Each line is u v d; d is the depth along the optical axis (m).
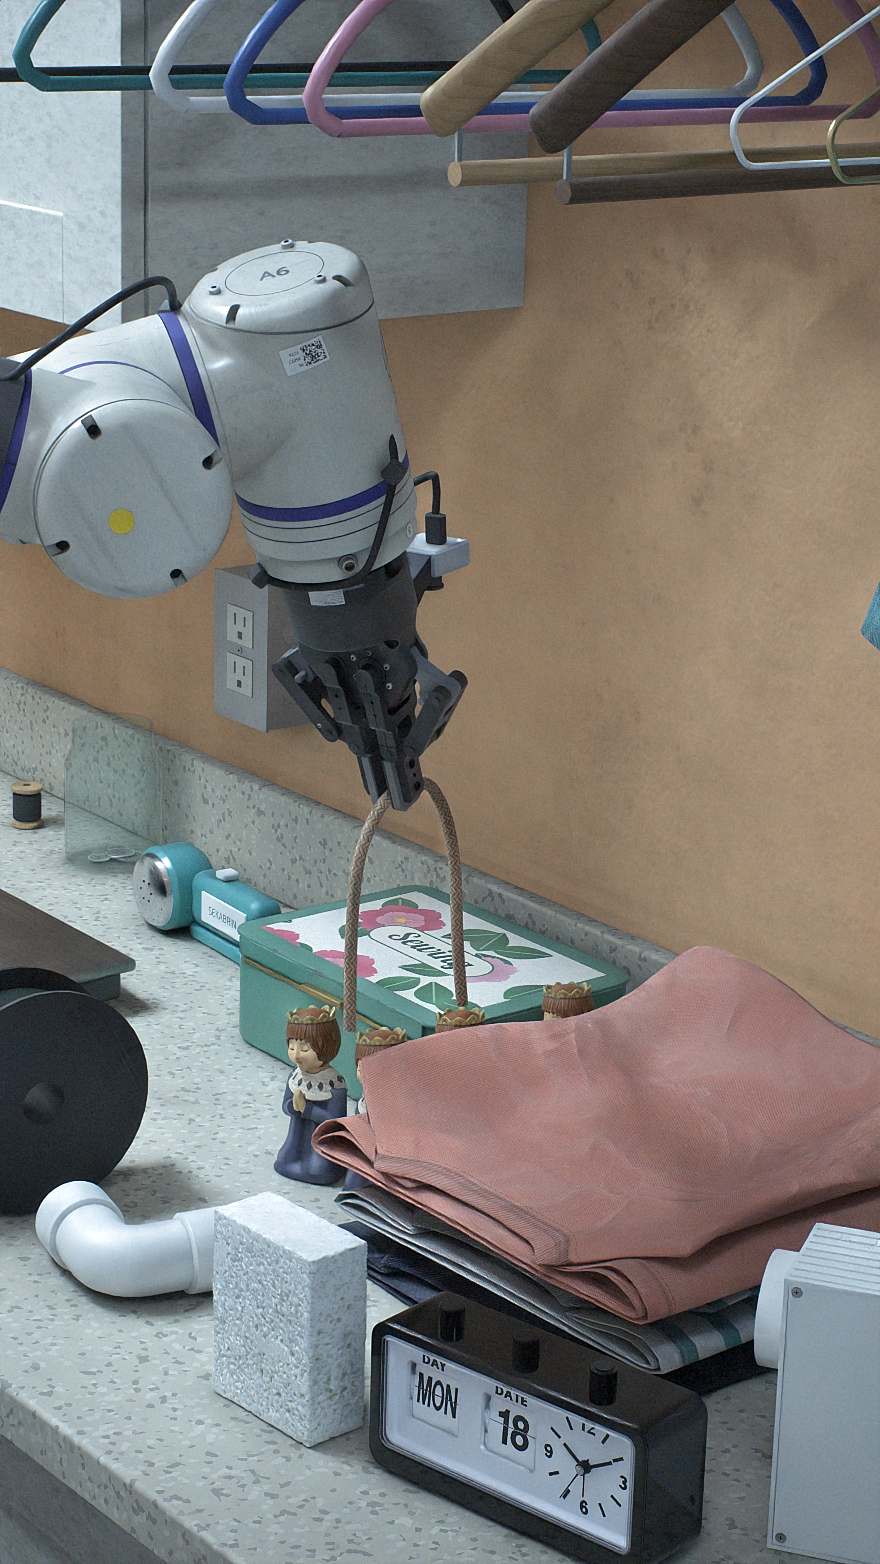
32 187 2.069
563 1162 1.855
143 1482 1.643
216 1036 2.245
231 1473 1.655
